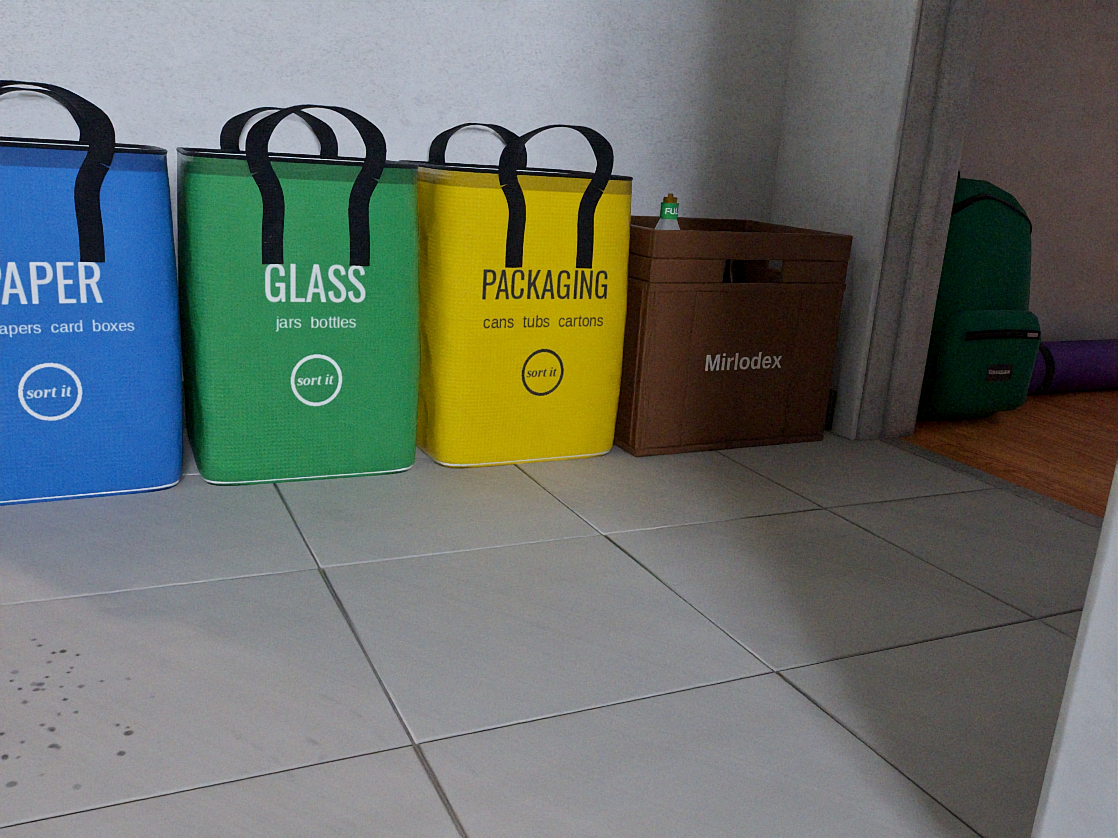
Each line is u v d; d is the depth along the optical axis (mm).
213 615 910
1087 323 2270
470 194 1261
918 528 1256
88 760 693
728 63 1695
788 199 1769
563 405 1397
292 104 1416
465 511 1210
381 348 1256
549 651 886
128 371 1137
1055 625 1007
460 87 1511
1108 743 512
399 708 782
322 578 1001
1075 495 1432
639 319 1432
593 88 1603
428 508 1211
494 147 1560
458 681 827
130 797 658
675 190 1719
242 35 1364
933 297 1626
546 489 1311
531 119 1573
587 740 756
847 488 1394
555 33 1551
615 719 786
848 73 1613
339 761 710
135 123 1338
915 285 1586
